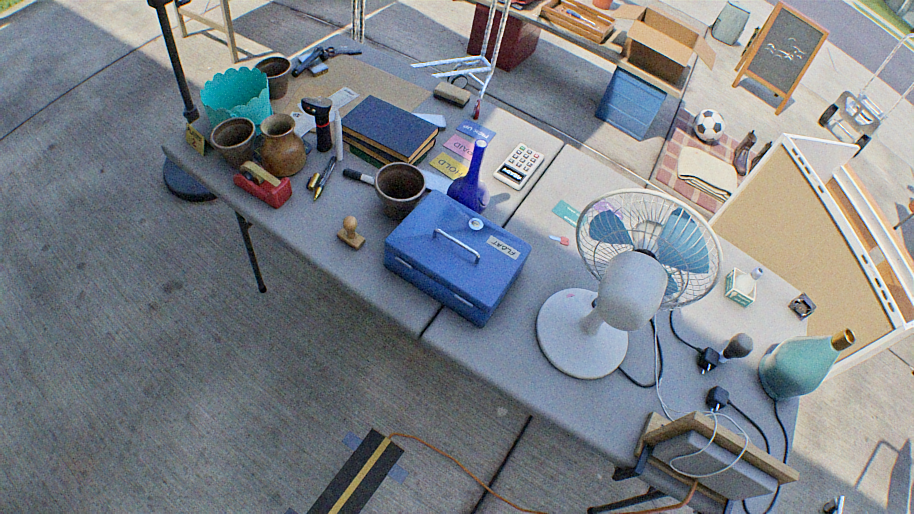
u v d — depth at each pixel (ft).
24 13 8.883
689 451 2.199
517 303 3.114
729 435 2.081
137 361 4.621
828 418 5.487
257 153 3.537
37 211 5.466
